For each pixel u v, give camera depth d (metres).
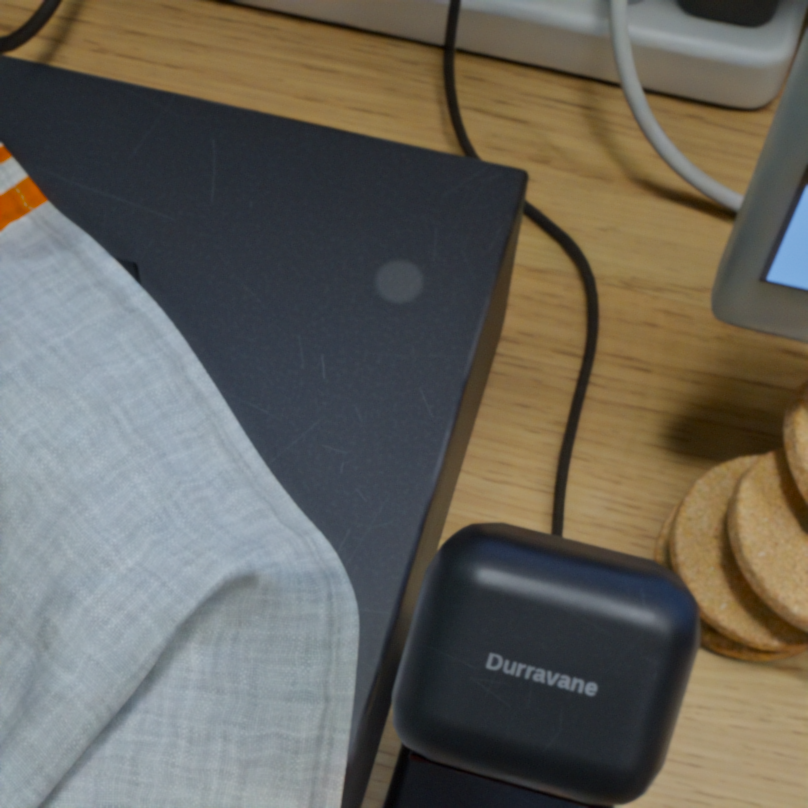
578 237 0.714
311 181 0.607
